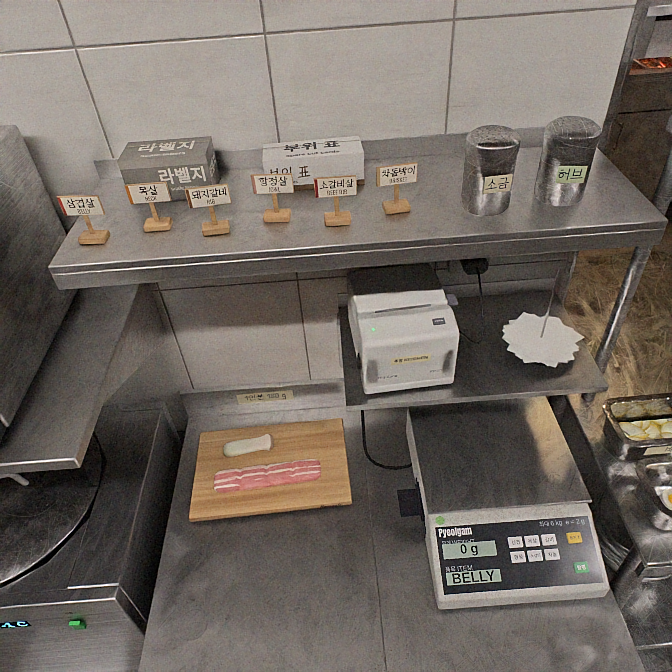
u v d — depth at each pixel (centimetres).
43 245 79.1
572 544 87.3
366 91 77.4
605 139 83.9
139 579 94.7
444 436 100.1
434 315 80.7
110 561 89.3
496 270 99.5
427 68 75.7
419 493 96.2
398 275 88.5
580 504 90.3
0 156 70.3
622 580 92.7
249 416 119.6
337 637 85.4
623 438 91.2
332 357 112.1
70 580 87.3
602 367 99.4
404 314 80.9
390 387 84.8
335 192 67.2
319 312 103.9
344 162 74.6
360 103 78.4
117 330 82.9
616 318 91.8
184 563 95.6
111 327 83.5
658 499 82.7
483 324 87.6
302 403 119.0
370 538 97.2
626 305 89.6
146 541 99.2
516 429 100.4
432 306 82.7
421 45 73.7
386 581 91.4
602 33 73.9
